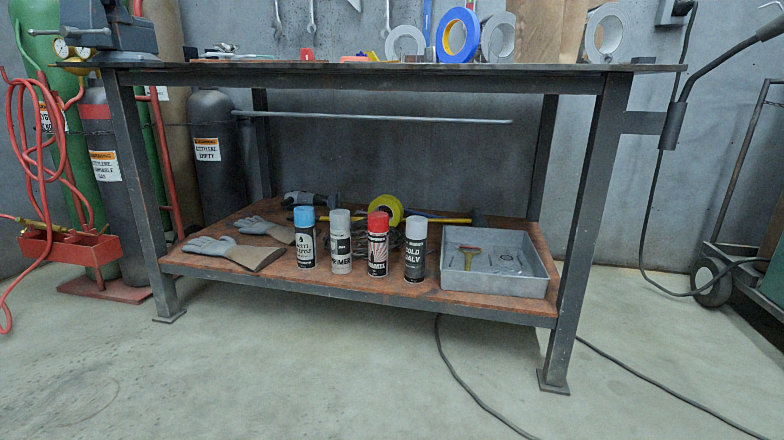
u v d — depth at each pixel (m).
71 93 1.295
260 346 1.189
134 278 1.457
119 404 0.967
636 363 1.144
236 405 0.970
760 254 1.379
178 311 1.337
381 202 1.465
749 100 1.433
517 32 0.817
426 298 1.041
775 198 1.521
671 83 1.472
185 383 1.038
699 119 1.491
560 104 1.587
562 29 0.768
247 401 0.983
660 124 0.787
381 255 1.111
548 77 0.792
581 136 1.610
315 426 0.915
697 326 1.328
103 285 1.448
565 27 0.764
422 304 1.051
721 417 0.949
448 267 1.196
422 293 1.051
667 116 0.778
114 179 1.322
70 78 1.285
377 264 1.120
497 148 1.706
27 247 1.304
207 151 1.779
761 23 1.350
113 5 0.938
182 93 1.796
